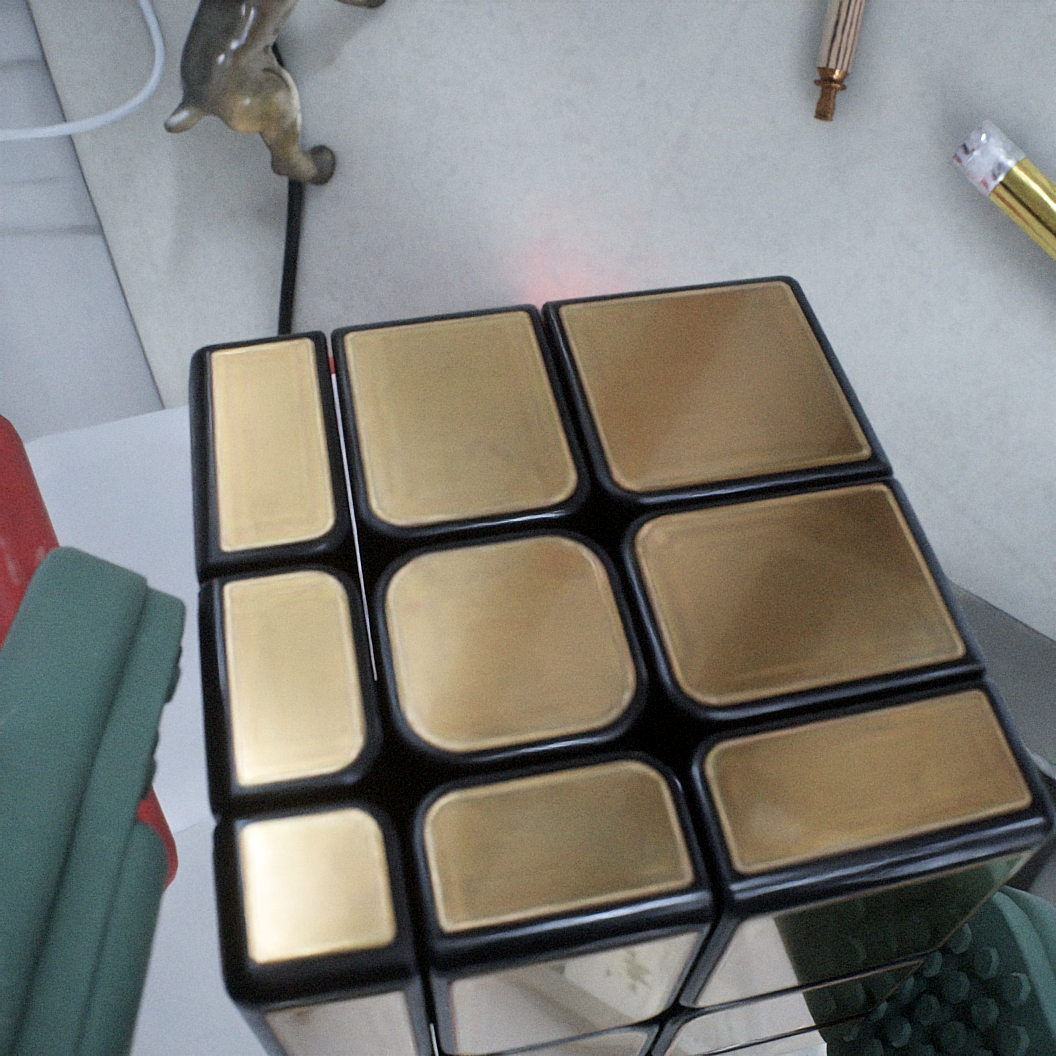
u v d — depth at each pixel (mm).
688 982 86
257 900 71
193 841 415
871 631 85
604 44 342
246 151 414
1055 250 283
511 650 83
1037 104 288
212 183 424
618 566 90
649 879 73
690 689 82
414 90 376
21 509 205
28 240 429
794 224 326
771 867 74
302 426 95
